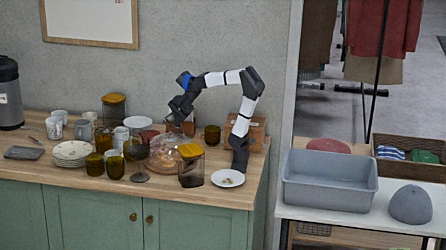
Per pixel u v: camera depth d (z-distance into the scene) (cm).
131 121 297.1
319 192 256.3
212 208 252.5
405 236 350.8
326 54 448.3
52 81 306.7
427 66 681.2
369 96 592.2
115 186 251.3
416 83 630.4
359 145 356.2
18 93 289.3
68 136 289.7
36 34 297.0
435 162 330.0
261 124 281.0
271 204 315.5
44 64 303.4
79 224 269.4
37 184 263.0
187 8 278.4
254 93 251.1
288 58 279.9
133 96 302.5
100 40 290.8
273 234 322.9
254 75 255.2
